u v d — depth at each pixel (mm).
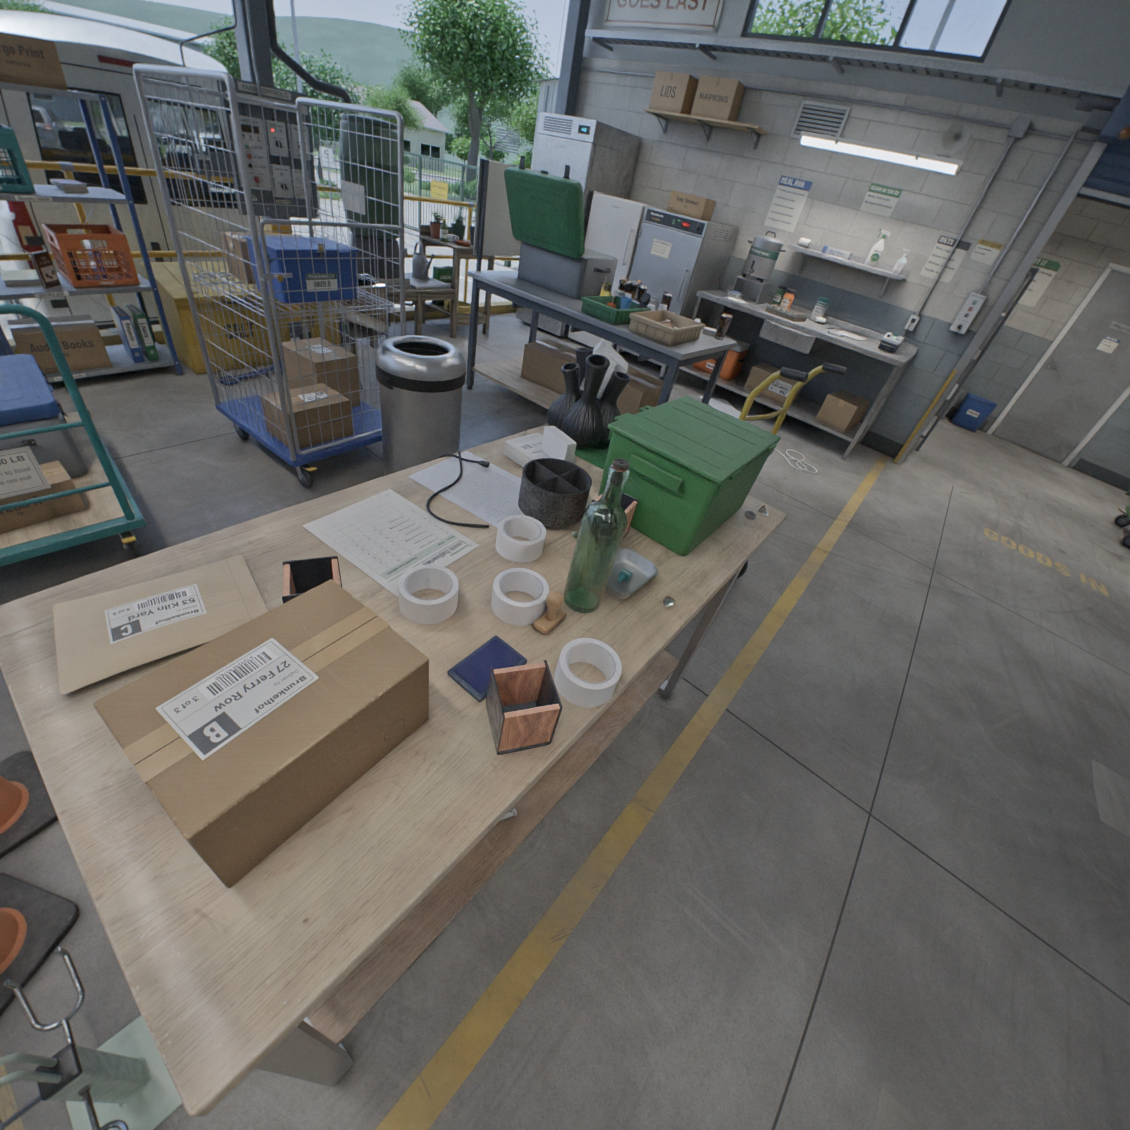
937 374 4058
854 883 1451
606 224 4680
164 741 462
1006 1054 1166
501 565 966
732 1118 1011
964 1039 1181
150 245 3791
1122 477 5343
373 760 609
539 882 1314
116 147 2433
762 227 4459
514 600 828
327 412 2429
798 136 3980
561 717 725
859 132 3731
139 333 3014
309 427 2394
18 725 1364
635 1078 1040
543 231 3054
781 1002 1191
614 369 1352
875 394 4422
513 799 620
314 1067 733
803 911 1367
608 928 1258
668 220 4290
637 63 4533
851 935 1337
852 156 3824
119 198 2555
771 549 2853
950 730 2004
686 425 1141
